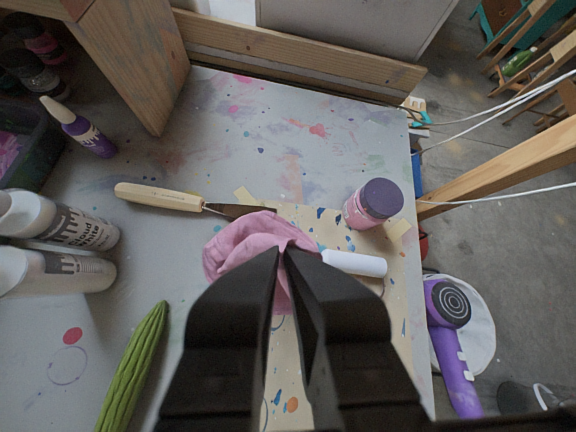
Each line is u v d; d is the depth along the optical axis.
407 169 0.412
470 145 1.689
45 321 0.255
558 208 1.589
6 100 0.291
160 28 0.315
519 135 1.816
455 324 0.310
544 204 1.583
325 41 0.415
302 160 0.386
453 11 2.407
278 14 0.382
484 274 1.313
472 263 1.328
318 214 0.353
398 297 0.324
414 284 0.335
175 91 0.383
